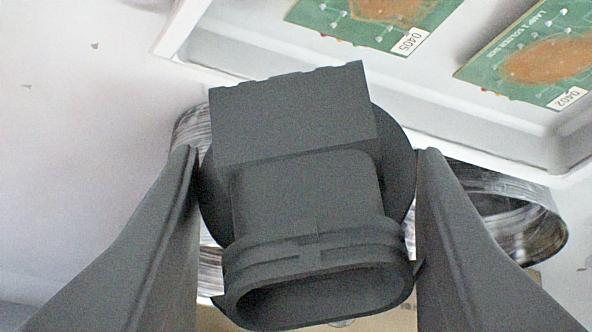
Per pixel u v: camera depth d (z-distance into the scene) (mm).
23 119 468
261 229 130
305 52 394
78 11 388
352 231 126
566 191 494
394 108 405
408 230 517
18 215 567
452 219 130
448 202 134
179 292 135
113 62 419
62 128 473
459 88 410
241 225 132
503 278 118
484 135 420
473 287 117
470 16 367
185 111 451
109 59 417
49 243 601
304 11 357
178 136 445
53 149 492
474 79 388
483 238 126
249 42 386
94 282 117
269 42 389
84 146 487
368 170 135
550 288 610
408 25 360
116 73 426
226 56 379
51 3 385
